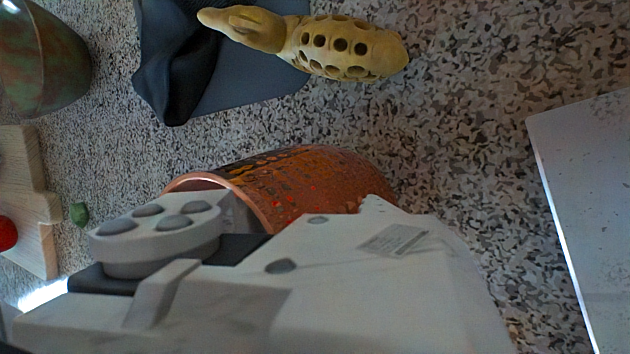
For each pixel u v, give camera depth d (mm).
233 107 264
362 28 163
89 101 397
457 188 181
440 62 176
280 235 58
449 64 174
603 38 140
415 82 185
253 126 257
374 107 200
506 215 170
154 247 52
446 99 177
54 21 340
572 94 148
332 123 218
